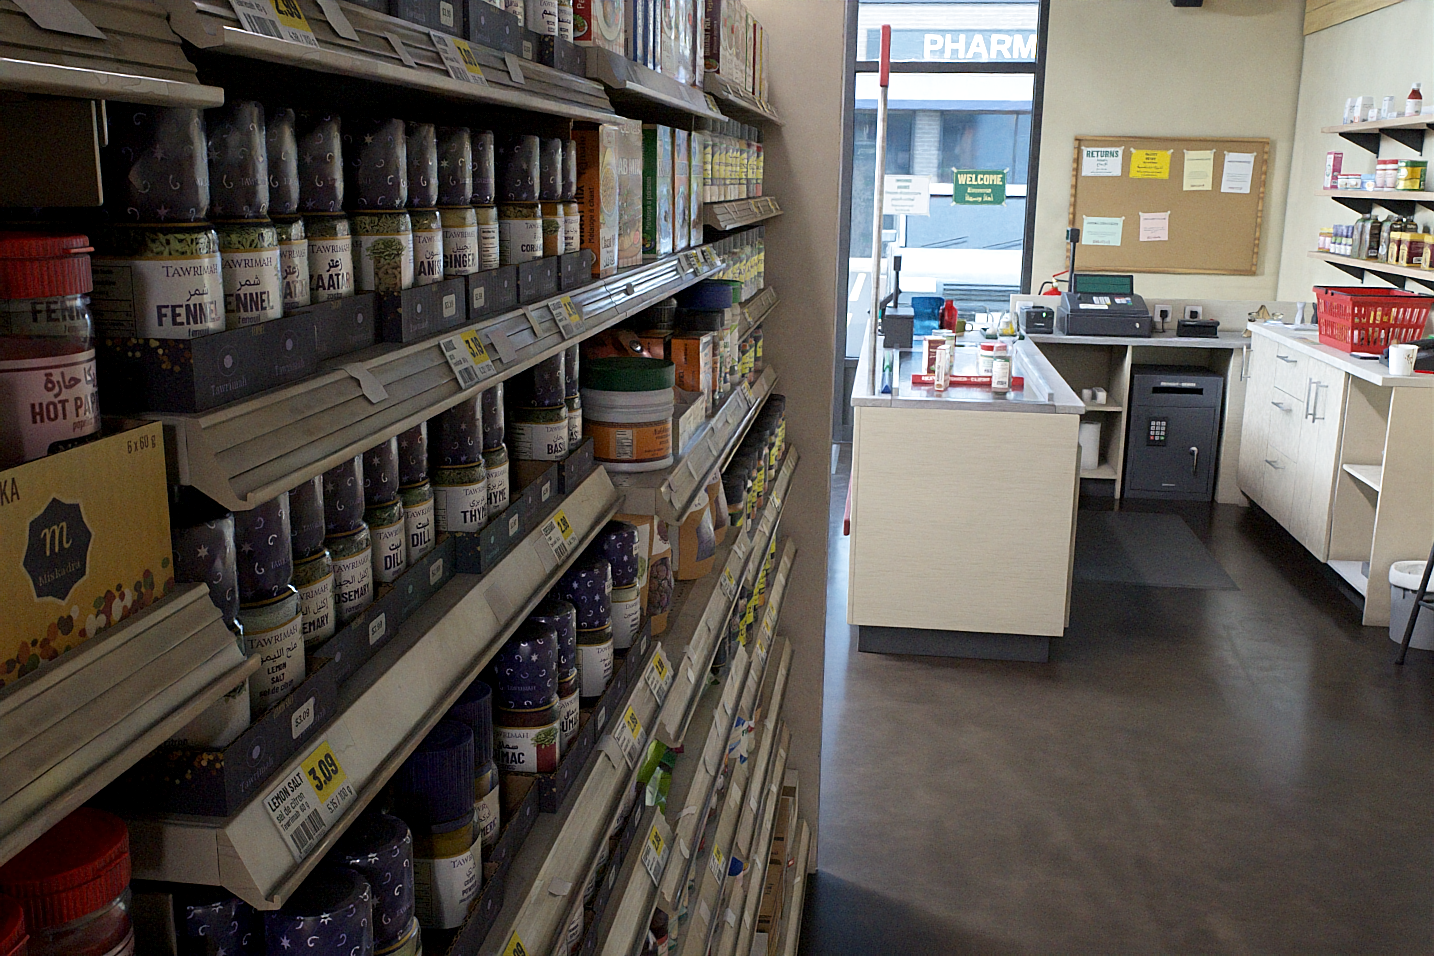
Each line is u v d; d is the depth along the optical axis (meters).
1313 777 3.502
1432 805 3.354
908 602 4.303
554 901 0.789
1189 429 6.470
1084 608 4.861
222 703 0.521
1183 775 3.502
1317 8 6.831
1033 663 4.299
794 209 2.654
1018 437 4.139
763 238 2.675
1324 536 5.121
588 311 1.033
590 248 1.101
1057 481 4.153
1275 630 4.653
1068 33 7.212
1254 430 6.162
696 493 1.247
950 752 3.620
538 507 0.981
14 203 0.455
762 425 2.346
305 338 0.568
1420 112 5.106
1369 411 4.983
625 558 1.108
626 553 1.108
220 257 0.506
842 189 7.552
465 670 0.746
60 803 0.368
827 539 2.825
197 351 0.479
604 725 0.990
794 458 2.672
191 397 0.479
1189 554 5.569
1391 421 4.558
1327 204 6.568
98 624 0.424
